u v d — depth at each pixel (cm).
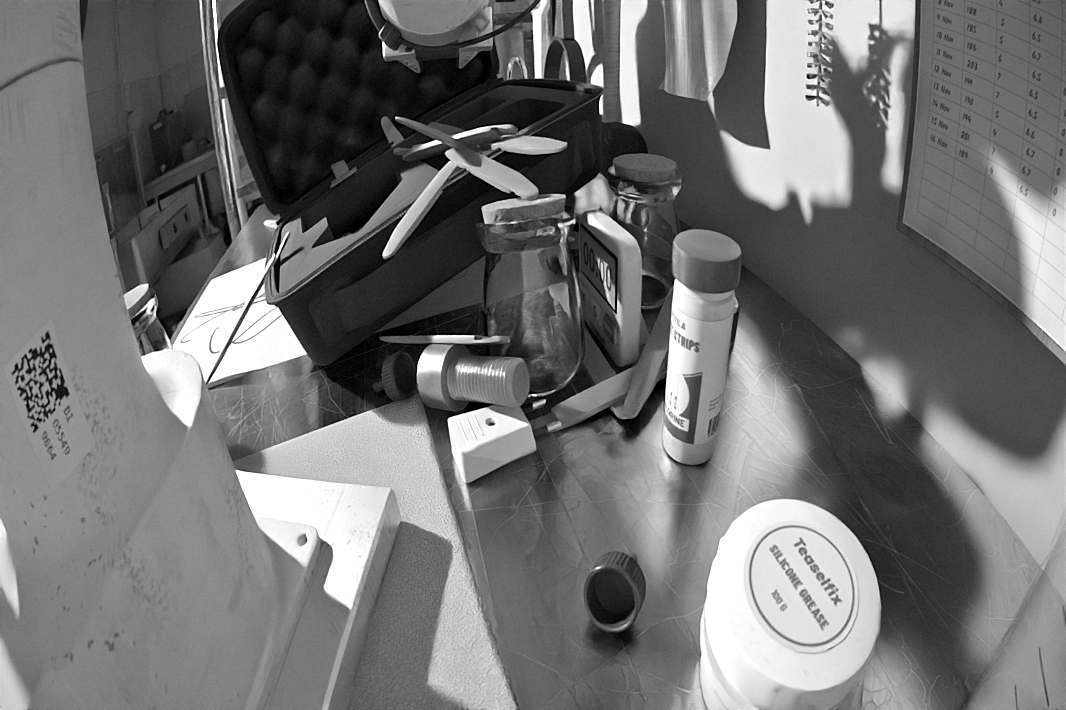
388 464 24.5
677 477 22.9
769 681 10.6
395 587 18.9
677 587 18.4
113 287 9.7
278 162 42.1
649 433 25.4
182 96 266.6
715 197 43.1
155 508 9.2
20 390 5.9
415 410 27.7
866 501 19.9
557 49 62.8
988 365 17.4
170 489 9.9
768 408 26.0
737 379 28.3
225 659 11.4
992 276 13.9
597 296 31.1
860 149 24.9
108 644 6.7
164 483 9.6
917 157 17.4
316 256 30.6
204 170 250.3
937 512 18.2
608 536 20.7
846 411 25.1
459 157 31.8
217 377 32.7
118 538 8.0
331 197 42.5
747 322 33.3
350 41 43.5
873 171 24.3
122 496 9.0
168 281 232.9
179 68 256.2
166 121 232.5
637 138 48.1
